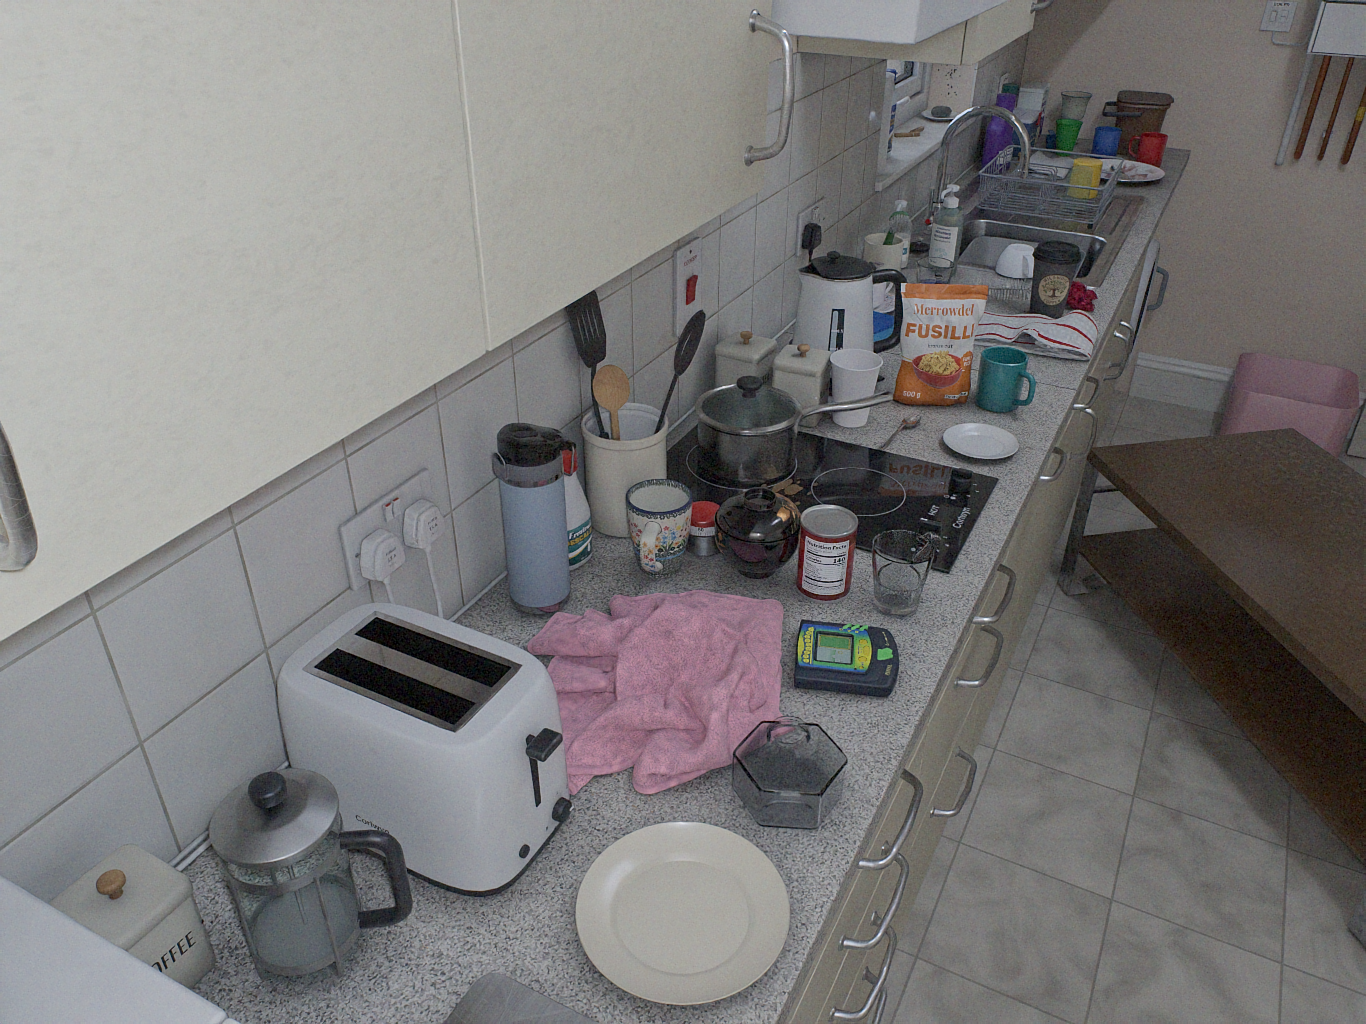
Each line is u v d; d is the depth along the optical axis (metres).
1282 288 3.651
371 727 0.952
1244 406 3.507
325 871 0.878
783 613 1.386
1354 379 3.603
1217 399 3.901
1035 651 2.750
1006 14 1.945
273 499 1.050
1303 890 2.123
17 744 0.866
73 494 0.507
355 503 1.160
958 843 2.218
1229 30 3.376
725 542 1.416
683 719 1.172
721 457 1.653
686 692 1.190
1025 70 3.704
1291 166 3.471
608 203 0.874
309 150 0.582
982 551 1.524
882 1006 1.484
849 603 1.417
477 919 0.997
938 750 1.663
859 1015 1.341
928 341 1.849
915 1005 1.907
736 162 1.074
